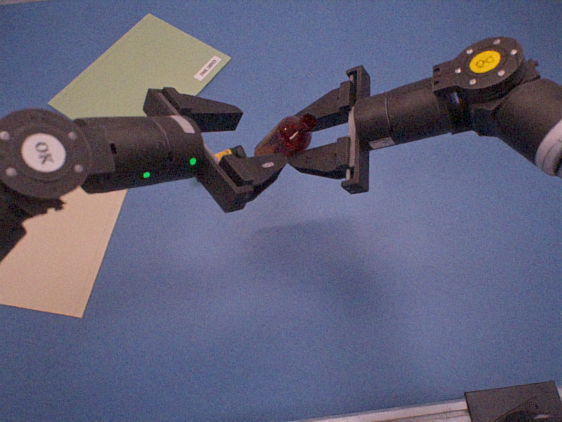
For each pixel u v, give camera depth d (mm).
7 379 593
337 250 662
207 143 747
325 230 676
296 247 665
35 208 247
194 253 664
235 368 594
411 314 621
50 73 817
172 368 596
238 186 338
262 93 789
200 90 788
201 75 802
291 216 687
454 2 877
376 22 858
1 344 613
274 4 883
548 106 291
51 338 615
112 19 873
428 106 364
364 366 593
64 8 888
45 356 605
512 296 629
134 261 660
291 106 776
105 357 603
